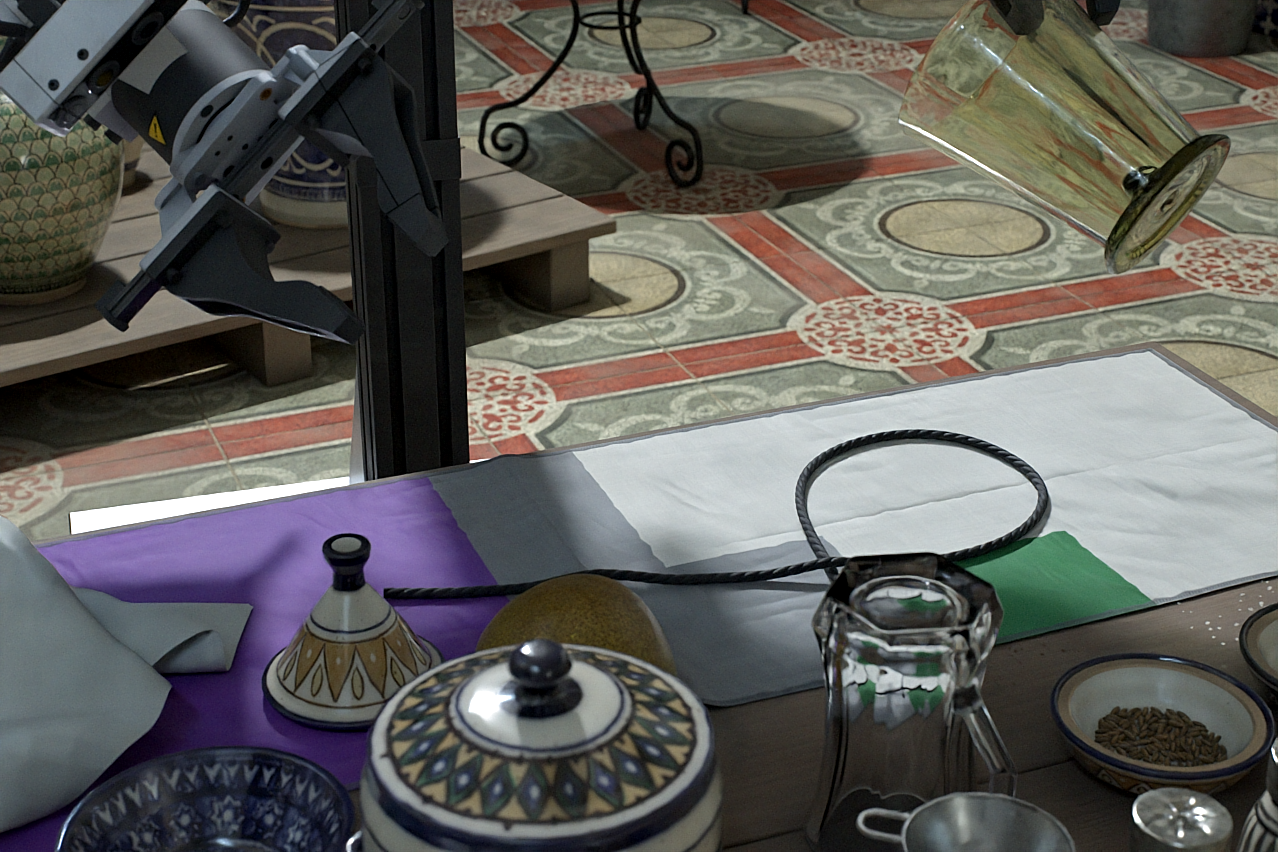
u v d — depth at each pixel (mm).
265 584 922
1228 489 1006
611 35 4471
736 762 801
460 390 1290
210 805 728
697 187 3577
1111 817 770
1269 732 778
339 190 3013
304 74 785
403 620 840
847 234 3369
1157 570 934
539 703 572
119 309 807
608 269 3226
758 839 760
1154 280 3187
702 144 3791
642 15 4624
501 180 3228
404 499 996
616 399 2794
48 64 764
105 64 768
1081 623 893
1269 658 845
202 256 790
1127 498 997
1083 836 760
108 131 839
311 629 824
